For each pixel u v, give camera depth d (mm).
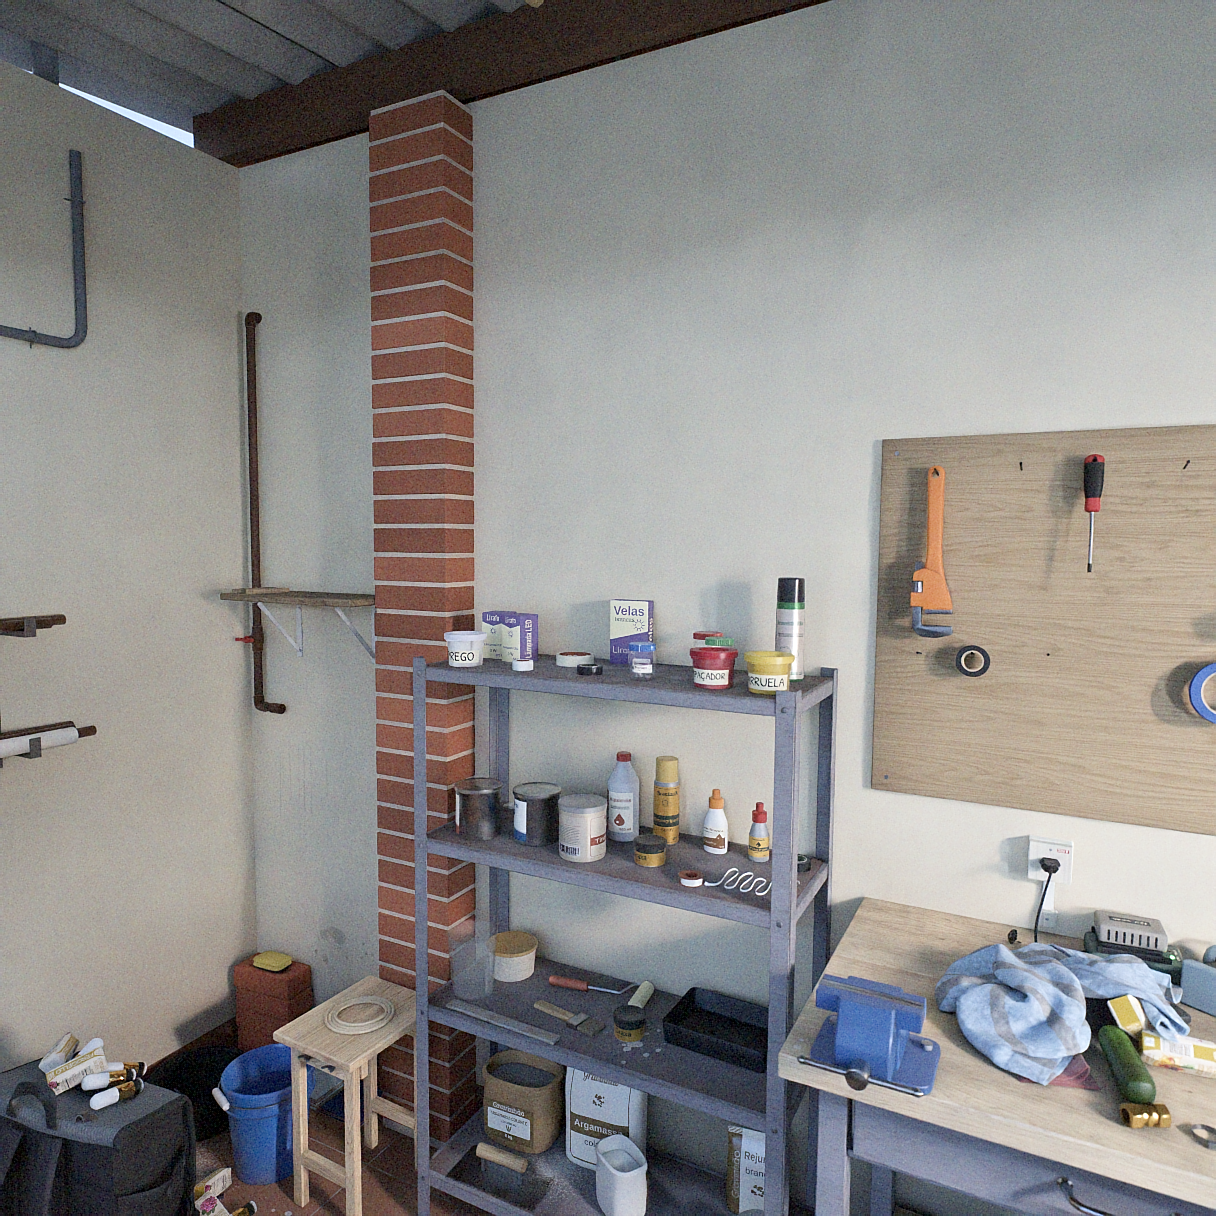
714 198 1900
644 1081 1735
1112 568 1577
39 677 2135
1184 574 1526
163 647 2429
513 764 2250
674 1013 1910
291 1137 2187
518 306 2154
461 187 2152
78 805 2234
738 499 1918
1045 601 1631
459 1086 2308
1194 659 1527
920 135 1696
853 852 1848
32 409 2093
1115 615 1579
